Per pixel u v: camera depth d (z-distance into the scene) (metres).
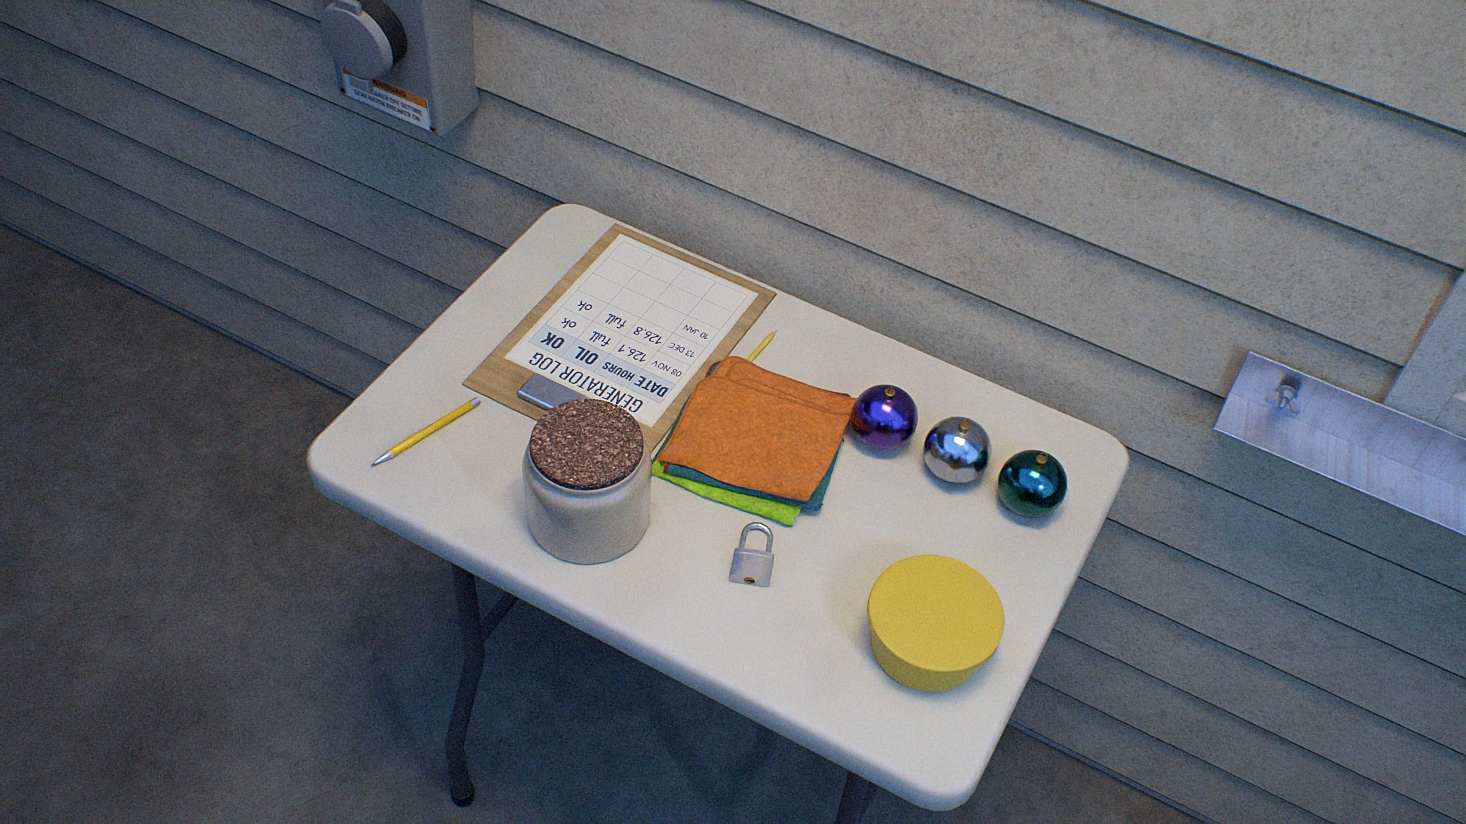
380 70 1.648
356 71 1.670
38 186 2.499
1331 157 1.281
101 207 2.443
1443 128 1.209
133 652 2.130
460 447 1.502
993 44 1.372
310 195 2.111
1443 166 1.238
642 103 1.654
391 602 2.220
